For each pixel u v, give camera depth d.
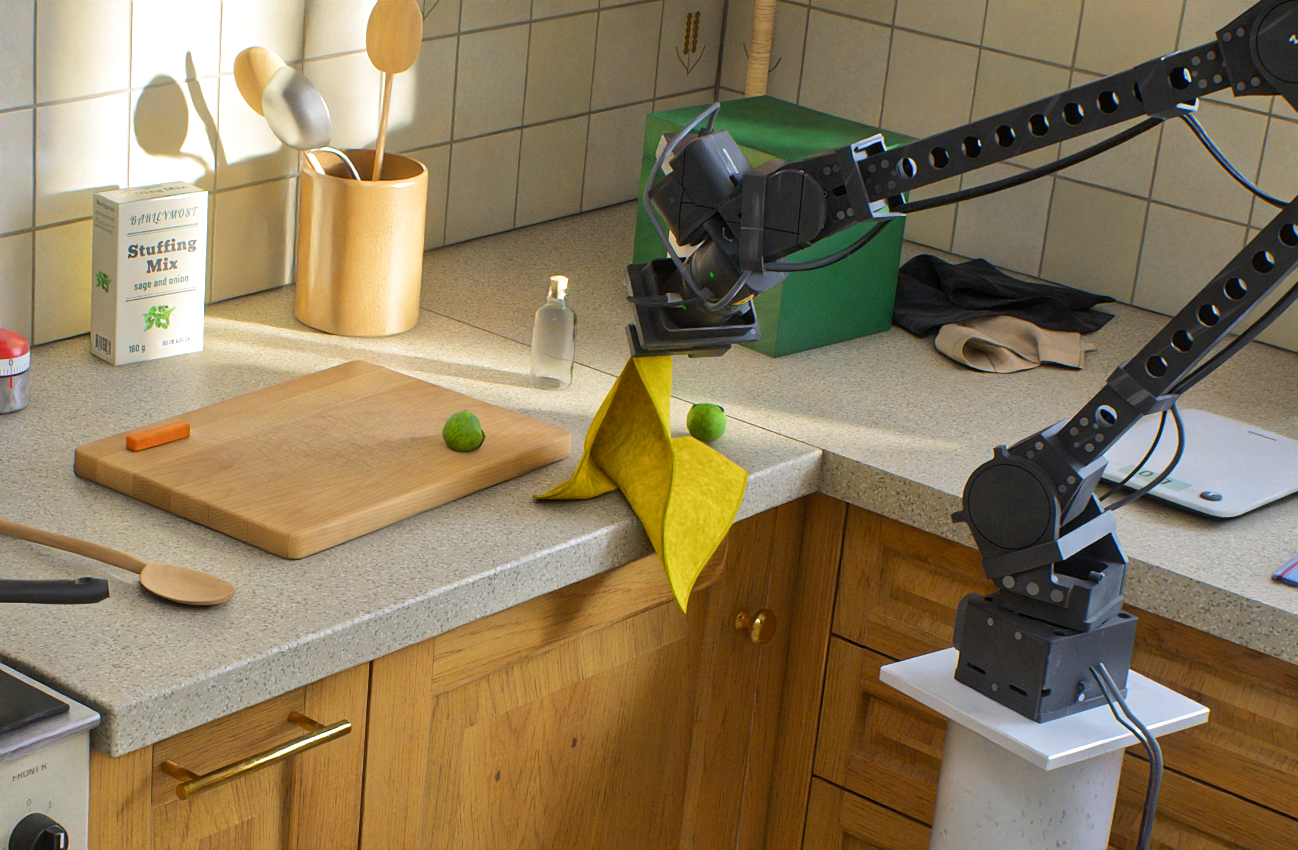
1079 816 2.199
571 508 2.388
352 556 2.262
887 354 2.816
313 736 2.154
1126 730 2.163
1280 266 2.005
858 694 2.653
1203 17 2.877
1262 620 2.308
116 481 2.347
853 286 2.822
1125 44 2.942
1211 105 2.895
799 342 2.797
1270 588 2.332
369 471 2.371
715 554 2.554
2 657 2.062
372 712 2.265
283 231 2.853
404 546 2.288
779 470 2.515
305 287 2.757
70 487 2.354
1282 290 2.894
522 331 2.804
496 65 3.008
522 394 2.637
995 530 2.159
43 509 2.307
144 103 2.663
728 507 2.451
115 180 2.667
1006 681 2.179
